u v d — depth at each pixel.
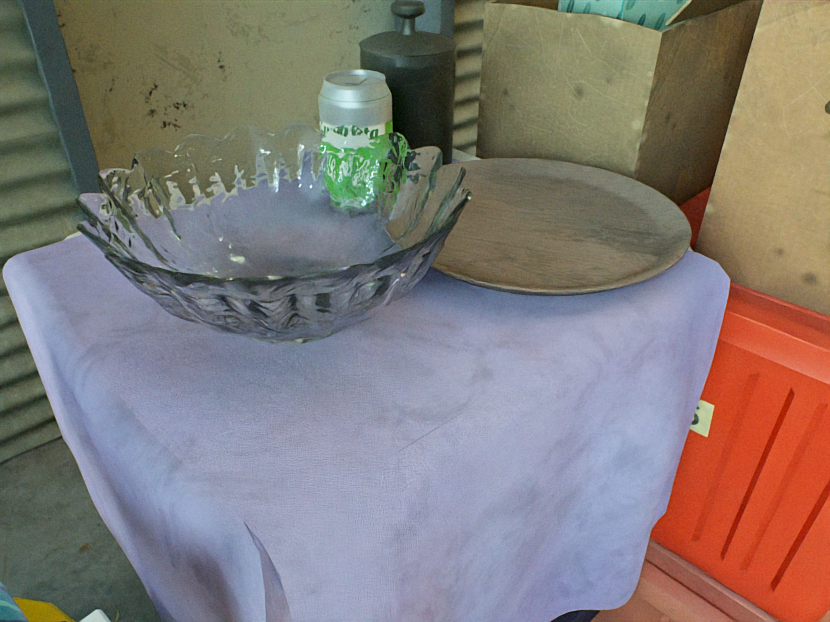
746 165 0.658
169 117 1.601
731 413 0.746
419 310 0.520
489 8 0.790
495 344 0.480
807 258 0.654
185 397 0.433
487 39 0.808
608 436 0.514
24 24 1.214
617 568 0.604
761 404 0.726
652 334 0.520
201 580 0.381
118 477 0.430
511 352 0.468
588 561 0.583
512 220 0.631
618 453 0.524
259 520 0.353
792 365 0.639
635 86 0.701
